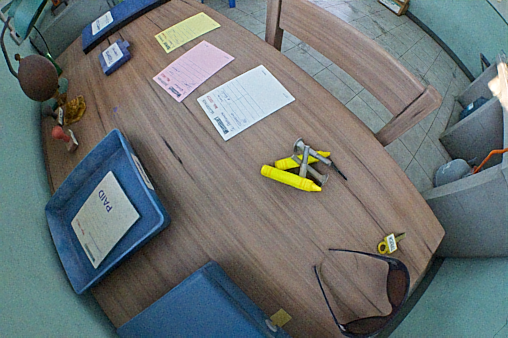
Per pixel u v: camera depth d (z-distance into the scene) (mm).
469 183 569
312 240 295
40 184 272
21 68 134
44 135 327
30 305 92
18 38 197
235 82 365
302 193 314
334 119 353
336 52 350
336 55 357
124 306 246
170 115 344
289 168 317
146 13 449
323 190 317
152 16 441
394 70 278
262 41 403
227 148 330
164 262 276
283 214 305
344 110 359
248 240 292
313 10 304
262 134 339
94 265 251
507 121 403
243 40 402
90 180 300
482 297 394
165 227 283
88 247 259
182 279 271
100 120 340
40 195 258
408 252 290
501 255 424
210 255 284
